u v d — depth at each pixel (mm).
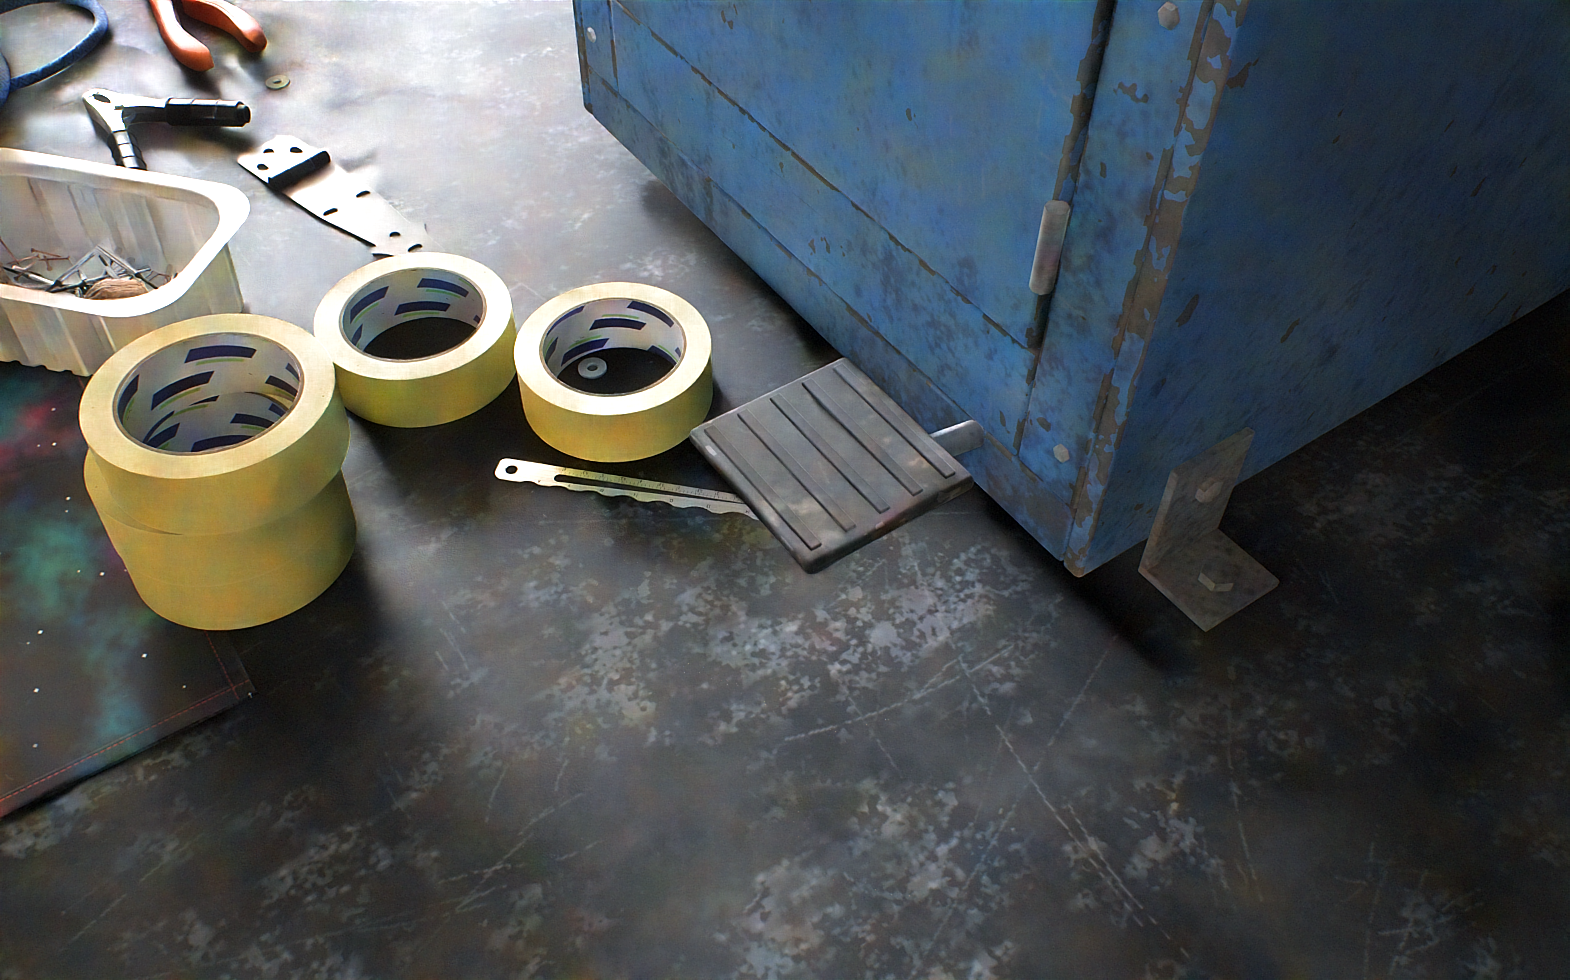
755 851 577
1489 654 645
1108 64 487
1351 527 697
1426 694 630
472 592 669
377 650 646
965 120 562
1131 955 547
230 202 779
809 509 578
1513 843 580
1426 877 570
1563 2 553
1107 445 579
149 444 652
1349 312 626
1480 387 766
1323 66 478
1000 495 668
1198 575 669
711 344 791
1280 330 595
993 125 548
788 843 579
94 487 614
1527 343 790
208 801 594
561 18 1036
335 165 904
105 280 759
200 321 639
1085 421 585
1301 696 629
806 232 723
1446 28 512
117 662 639
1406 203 587
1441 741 613
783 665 640
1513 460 728
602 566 680
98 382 608
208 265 761
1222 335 566
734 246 803
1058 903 562
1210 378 586
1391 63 504
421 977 542
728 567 679
